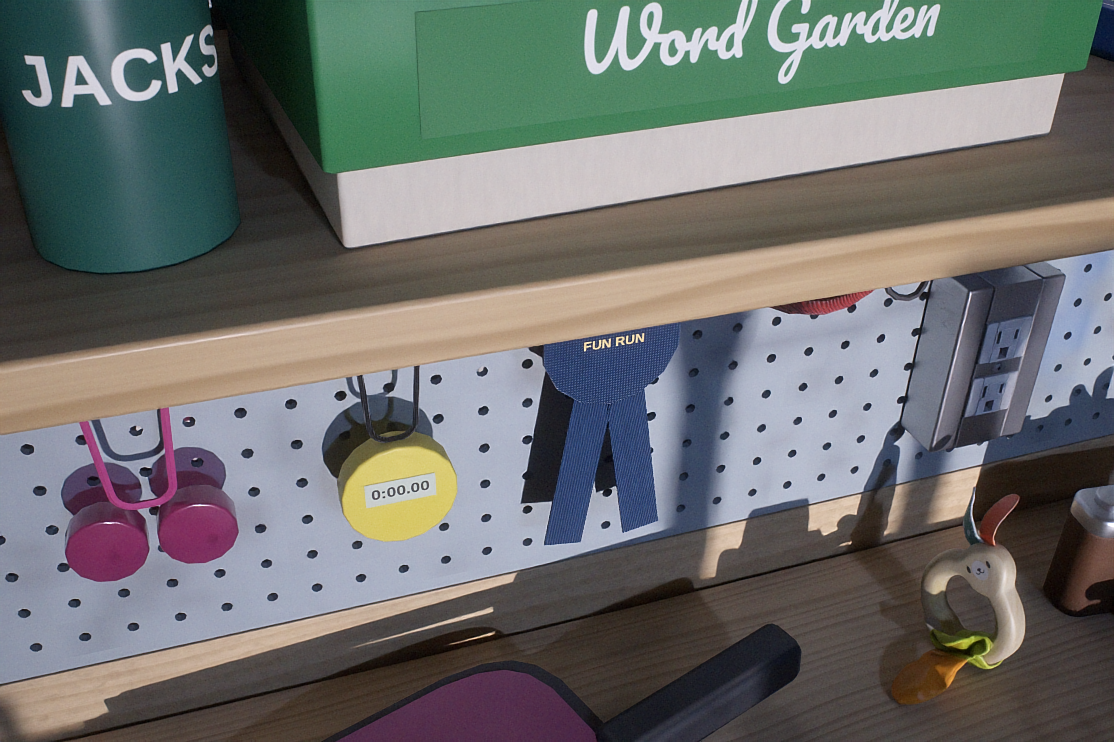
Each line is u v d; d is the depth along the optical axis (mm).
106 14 229
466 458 611
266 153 328
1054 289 646
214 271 262
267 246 274
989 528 634
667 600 717
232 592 606
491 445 612
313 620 636
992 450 759
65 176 246
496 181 278
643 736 560
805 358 656
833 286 288
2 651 576
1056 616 706
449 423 594
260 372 246
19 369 227
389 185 267
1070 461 796
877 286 294
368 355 253
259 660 638
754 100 292
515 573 670
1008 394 679
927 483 754
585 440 580
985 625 699
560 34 260
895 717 636
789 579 735
